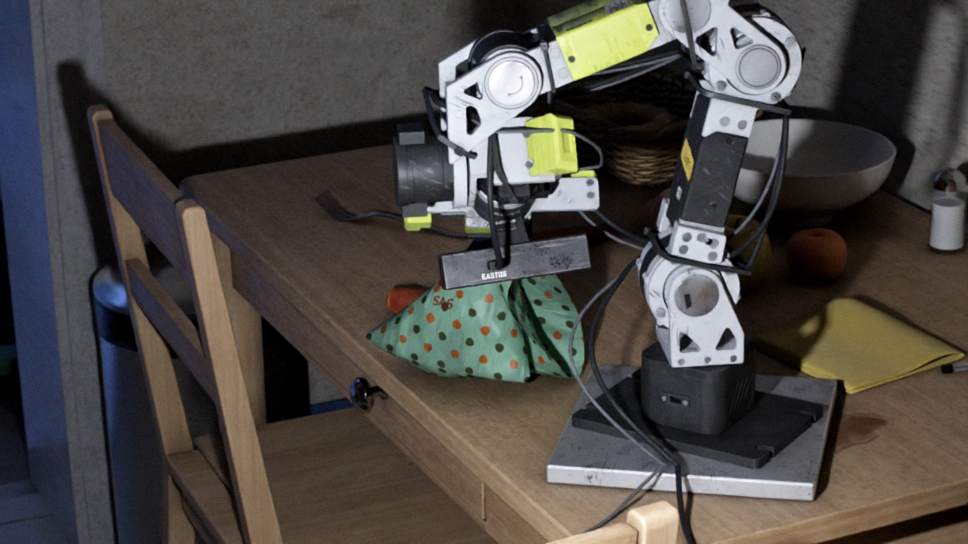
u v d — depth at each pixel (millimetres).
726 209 1882
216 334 2241
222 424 2289
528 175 1844
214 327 2238
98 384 3332
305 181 2677
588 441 1945
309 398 3219
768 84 1840
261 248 2464
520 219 1938
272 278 2411
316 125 3368
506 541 2051
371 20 3353
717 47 1826
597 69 1829
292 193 2637
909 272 2354
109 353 3101
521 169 1845
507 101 1822
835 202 2425
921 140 2552
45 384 3435
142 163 2359
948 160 2510
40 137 3194
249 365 2738
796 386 2044
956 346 2164
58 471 3458
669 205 1929
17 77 3269
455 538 2455
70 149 3203
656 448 1868
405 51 3391
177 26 3229
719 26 1820
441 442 2041
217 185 2671
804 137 2589
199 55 3257
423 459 2202
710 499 1872
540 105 2743
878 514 1862
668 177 2628
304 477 2604
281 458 2653
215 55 3267
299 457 2655
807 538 1837
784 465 1891
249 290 2635
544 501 1877
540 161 1838
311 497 2555
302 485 2585
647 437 1870
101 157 2527
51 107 3177
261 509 2321
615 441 1944
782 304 2277
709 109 1855
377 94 3394
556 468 1901
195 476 2611
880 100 2615
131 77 3224
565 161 1830
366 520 2499
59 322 3292
